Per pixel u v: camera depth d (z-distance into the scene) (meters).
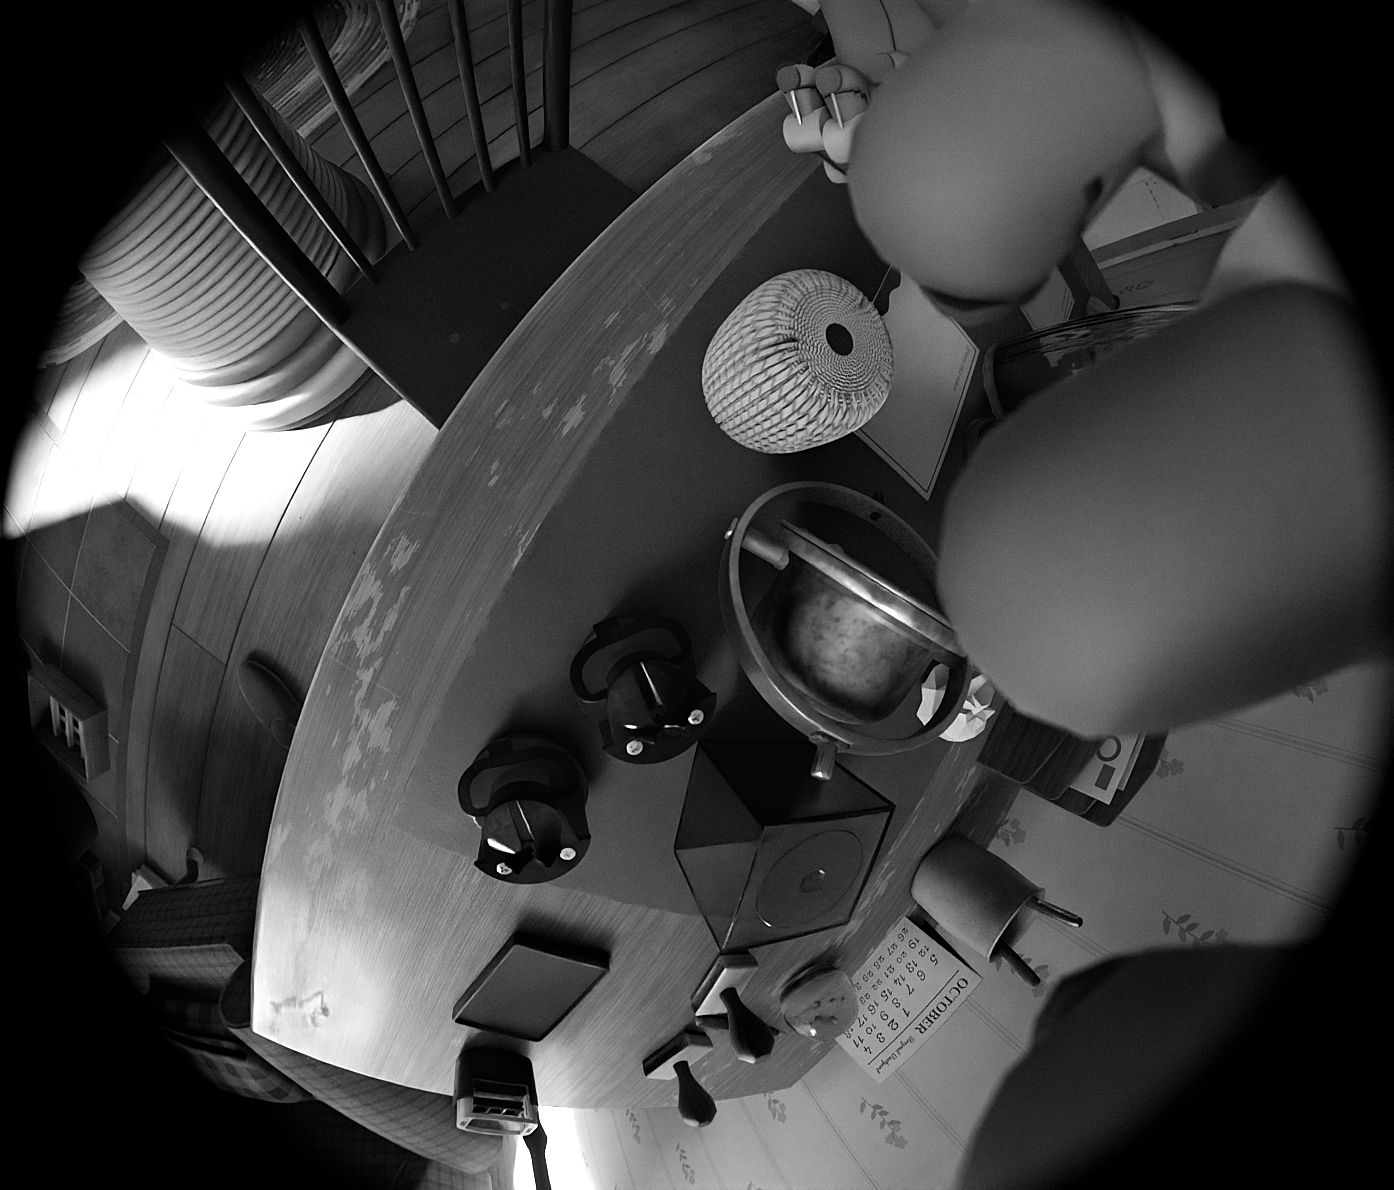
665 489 0.202
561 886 0.202
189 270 0.231
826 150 0.152
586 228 0.422
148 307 0.218
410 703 0.169
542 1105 0.212
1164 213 0.847
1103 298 0.389
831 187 0.217
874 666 0.154
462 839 0.181
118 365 0.384
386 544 0.159
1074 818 0.338
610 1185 0.350
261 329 0.403
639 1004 0.233
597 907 0.213
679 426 0.201
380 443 0.722
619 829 0.212
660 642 0.195
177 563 0.545
